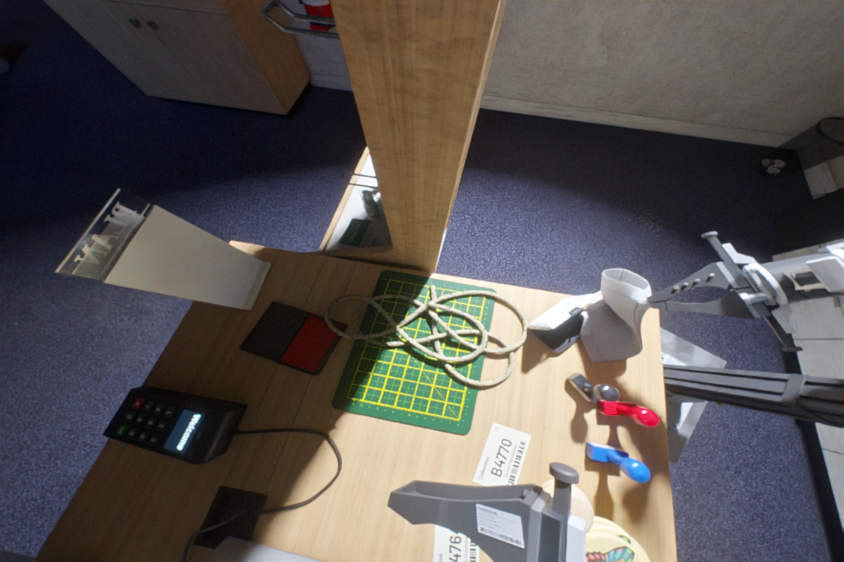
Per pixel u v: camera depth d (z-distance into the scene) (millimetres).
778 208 1457
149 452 376
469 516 129
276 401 403
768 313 278
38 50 1841
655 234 1378
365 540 345
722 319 1214
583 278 1277
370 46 131
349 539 345
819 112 1409
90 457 970
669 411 638
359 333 433
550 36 1282
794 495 969
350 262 492
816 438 1001
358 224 569
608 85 1454
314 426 392
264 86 1400
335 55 1544
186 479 365
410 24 119
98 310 1172
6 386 1052
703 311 310
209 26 1148
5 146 1513
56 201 1381
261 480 366
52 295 1194
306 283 475
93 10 1164
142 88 1556
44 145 1521
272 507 355
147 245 282
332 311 457
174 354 426
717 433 1040
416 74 141
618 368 431
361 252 481
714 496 963
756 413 1069
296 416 396
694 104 1476
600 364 433
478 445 387
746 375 448
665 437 396
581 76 1433
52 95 1676
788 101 1383
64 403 1034
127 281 270
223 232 1332
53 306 1175
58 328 1140
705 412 1067
